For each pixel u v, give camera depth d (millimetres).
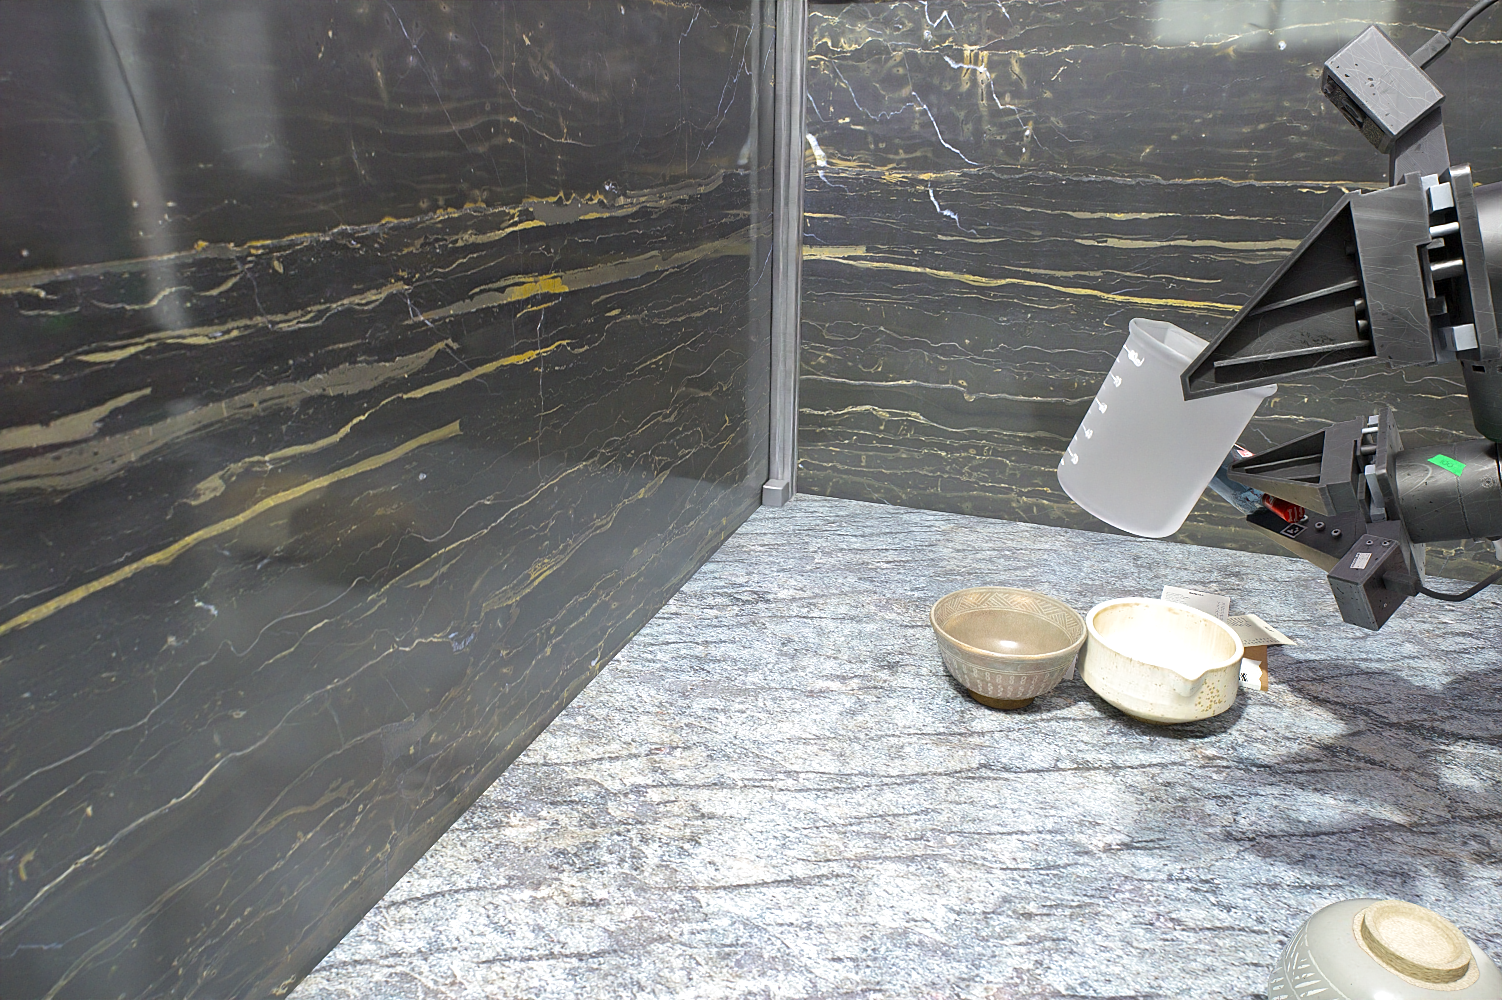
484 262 658
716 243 1036
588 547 849
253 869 530
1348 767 773
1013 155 1109
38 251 384
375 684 607
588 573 855
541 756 782
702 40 940
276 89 481
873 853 681
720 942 606
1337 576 613
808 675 898
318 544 546
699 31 931
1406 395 1053
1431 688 882
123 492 431
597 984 576
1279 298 408
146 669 453
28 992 417
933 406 1232
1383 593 611
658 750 790
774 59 1132
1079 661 848
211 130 450
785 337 1244
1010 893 646
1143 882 656
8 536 386
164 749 467
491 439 692
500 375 693
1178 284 1094
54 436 399
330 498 551
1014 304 1160
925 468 1261
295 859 559
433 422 629
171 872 479
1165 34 1022
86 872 436
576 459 810
